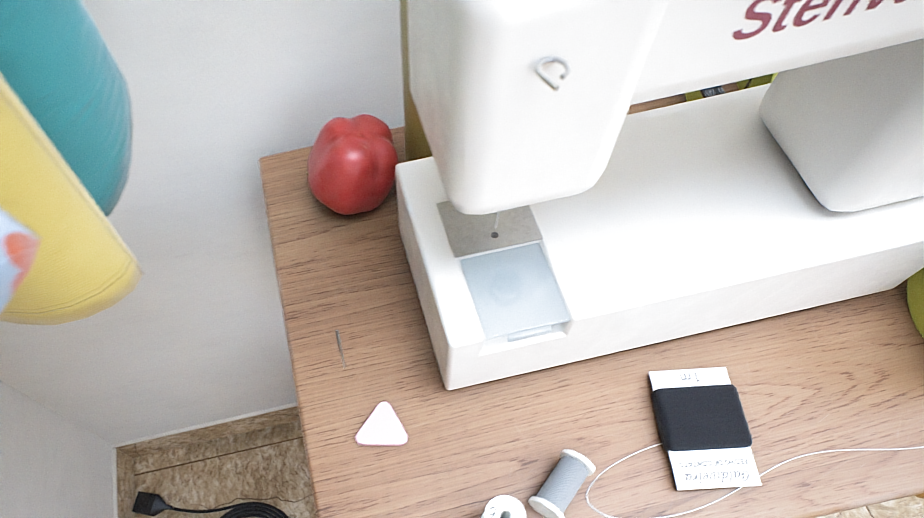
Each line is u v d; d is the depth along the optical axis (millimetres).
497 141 249
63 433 1003
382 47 506
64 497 962
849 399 420
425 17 250
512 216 404
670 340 450
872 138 332
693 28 221
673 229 391
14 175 252
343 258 504
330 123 468
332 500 418
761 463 406
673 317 402
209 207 637
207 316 831
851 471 399
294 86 523
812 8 224
